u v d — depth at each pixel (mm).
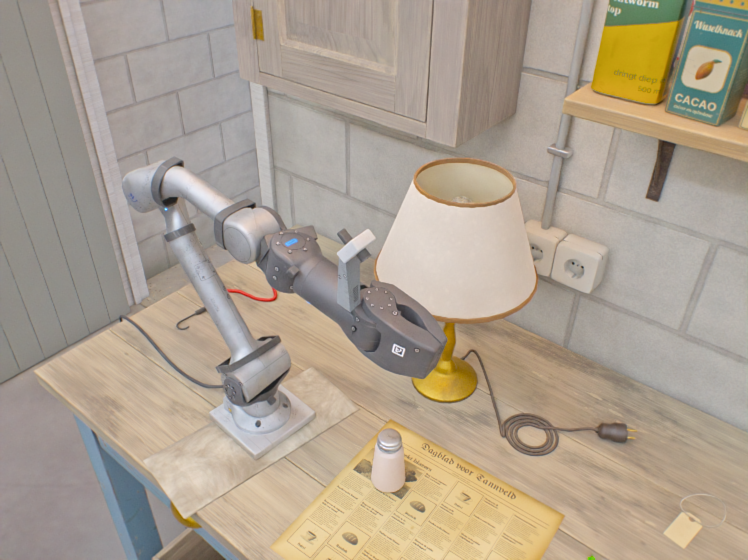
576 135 1139
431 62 1019
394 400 1235
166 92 2702
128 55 2508
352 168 1533
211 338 1373
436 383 1242
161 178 968
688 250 1104
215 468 1100
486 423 1191
